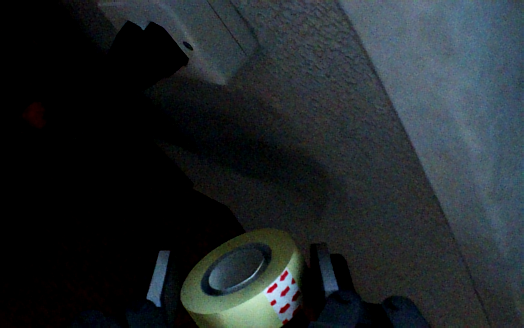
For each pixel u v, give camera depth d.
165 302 0.193
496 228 0.161
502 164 0.143
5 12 0.423
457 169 0.148
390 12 0.112
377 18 0.116
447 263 0.393
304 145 0.387
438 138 0.141
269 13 0.266
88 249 0.360
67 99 0.499
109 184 0.411
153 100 0.559
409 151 0.290
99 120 0.278
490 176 0.143
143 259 0.326
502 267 0.181
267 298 0.201
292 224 0.616
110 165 0.432
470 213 0.164
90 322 0.175
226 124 0.465
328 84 0.289
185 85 0.449
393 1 0.108
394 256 0.466
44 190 0.456
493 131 0.134
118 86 0.305
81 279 0.339
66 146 0.280
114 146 0.545
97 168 0.439
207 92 0.428
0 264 0.400
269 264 0.215
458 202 0.164
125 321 0.182
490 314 0.231
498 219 0.157
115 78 0.302
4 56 0.419
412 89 0.131
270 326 0.205
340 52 0.254
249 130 0.439
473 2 0.113
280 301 0.204
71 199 0.421
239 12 0.285
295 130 0.374
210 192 0.784
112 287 0.319
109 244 0.353
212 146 0.558
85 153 0.470
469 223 0.171
